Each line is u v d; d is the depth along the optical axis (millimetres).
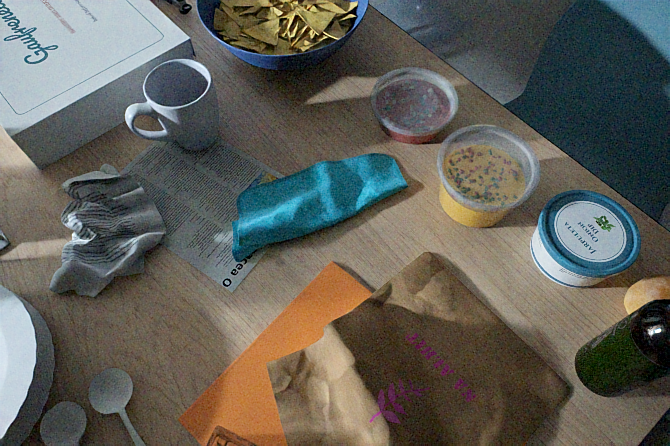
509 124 713
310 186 648
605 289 590
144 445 497
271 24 726
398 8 1952
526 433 506
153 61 680
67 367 547
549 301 583
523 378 535
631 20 862
